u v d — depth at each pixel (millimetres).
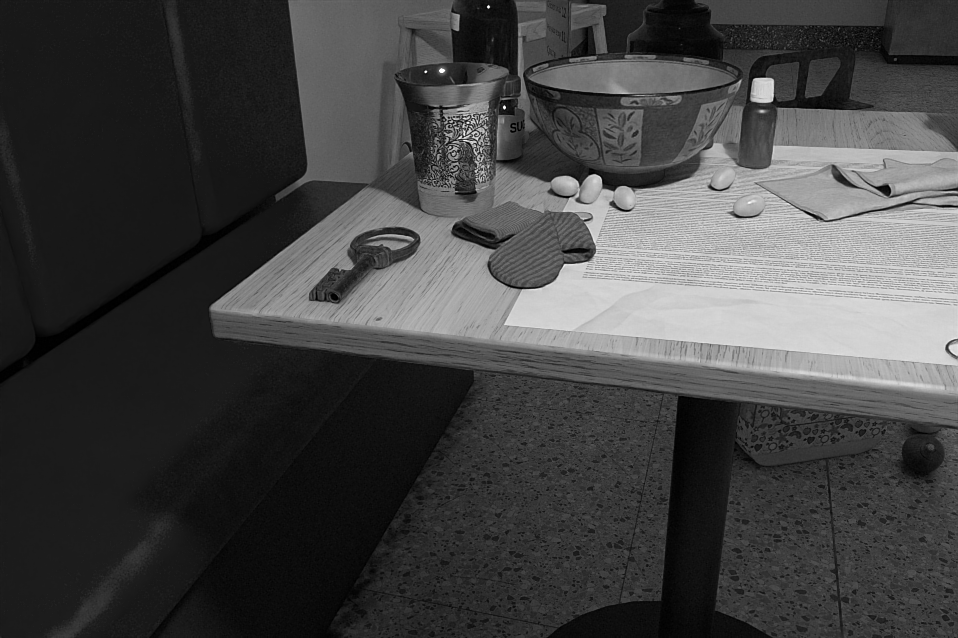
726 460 948
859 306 602
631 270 669
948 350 538
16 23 1083
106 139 1256
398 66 2061
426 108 742
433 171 771
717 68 872
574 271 671
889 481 1622
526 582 1417
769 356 544
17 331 1134
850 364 532
